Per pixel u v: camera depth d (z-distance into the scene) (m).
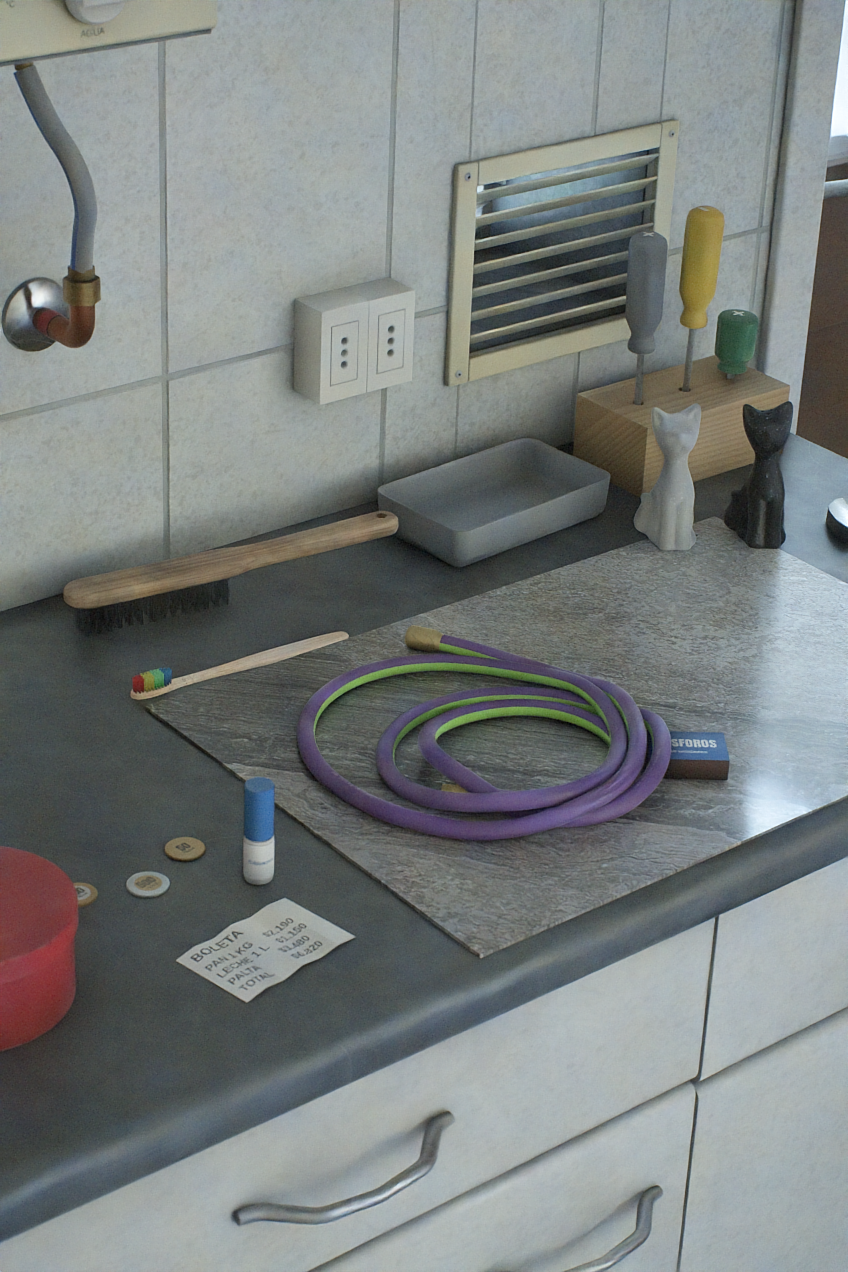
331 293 1.916
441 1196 1.578
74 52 1.466
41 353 1.780
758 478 1.960
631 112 2.048
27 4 1.430
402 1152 1.536
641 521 1.983
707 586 1.920
